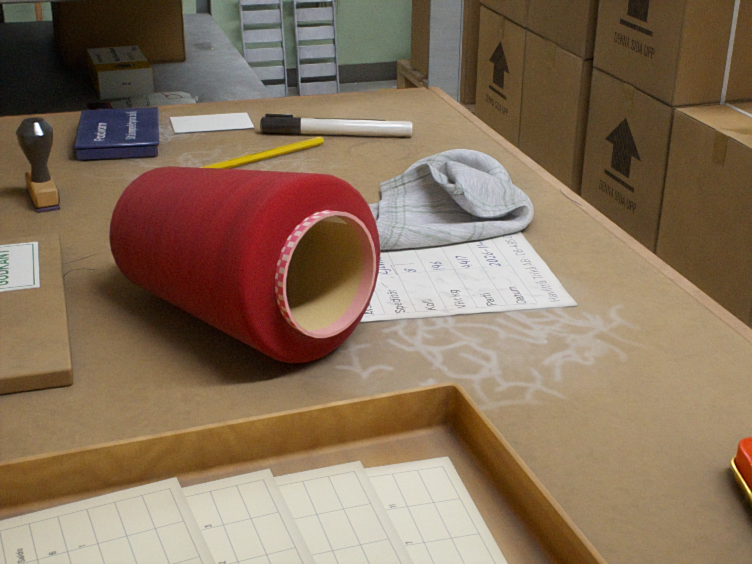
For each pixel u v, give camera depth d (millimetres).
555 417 586
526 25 3343
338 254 648
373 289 652
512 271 753
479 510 506
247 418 526
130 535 483
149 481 520
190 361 636
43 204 842
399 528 492
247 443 531
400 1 4734
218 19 4538
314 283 657
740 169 2353
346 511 500
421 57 4380
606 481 534
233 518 494
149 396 601
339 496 510
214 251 596
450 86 1265
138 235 655
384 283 733
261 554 472
